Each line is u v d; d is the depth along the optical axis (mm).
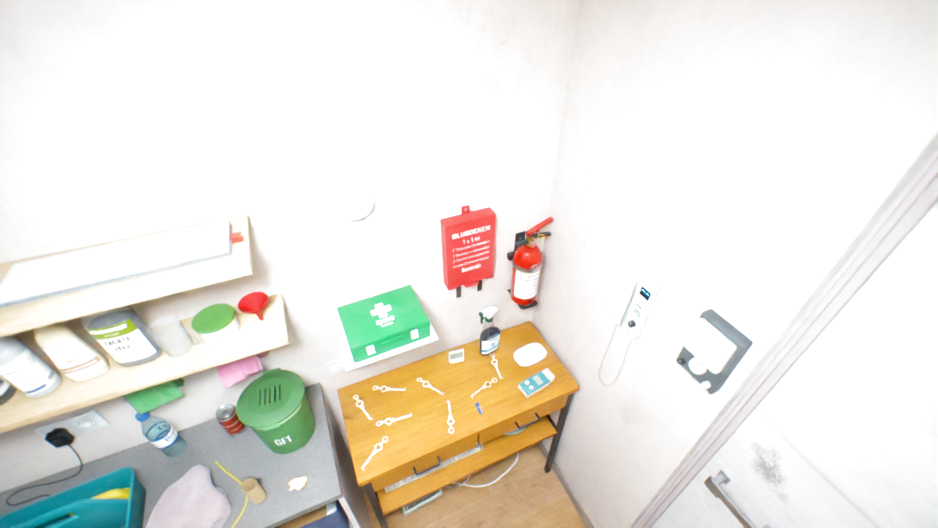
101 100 823
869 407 803
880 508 834
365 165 1143
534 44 1137
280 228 1150
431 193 1292
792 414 955
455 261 1447
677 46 886
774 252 813
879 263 709
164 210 995
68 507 1076
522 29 1097
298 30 890
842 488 895
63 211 910
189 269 904
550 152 1395
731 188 860
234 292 1211
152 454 1382
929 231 655
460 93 1133
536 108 1266
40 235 919
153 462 1361
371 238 1300
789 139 734
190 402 1394
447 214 1370
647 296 1142
